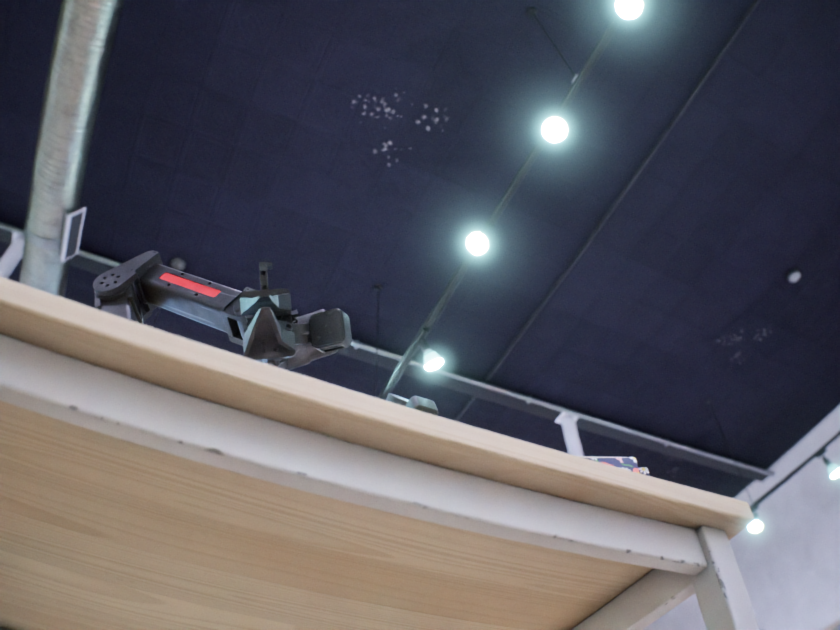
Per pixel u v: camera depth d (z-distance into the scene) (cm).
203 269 468.4
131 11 351.2
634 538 71.8
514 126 406.6
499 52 376.4
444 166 423.4
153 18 354.9
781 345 532.0
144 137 402.2
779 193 438.3
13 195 422.7
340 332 84.7
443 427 66.1
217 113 394.9
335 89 388.5
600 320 508.5
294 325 85.8
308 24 362.7
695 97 394.0
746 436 607.3
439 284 482.9
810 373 555.5
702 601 72.4
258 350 79.3
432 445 65.5
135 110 390.3
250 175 423.0
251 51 371.3
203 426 58.3
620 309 502.0
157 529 74.6
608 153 419.1
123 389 57.1
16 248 423.9
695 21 363.0
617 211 446.9
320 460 61.4
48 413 53.7
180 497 70.5
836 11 354.7
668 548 72.9
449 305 495.3
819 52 372.2
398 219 447.6
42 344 56.0
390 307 495.0
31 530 75.4
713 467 624.4
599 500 72.7
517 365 536.1
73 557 79.3
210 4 352.2
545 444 600.5
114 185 422.6
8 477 68.5
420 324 506.2
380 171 424.5
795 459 614.6
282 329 79.2
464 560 79.8
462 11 360.6
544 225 453.2
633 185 434.2
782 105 396.1
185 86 382.6
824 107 396.0
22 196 423.6
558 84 389.3
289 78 383.0
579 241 462.0
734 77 384.9
